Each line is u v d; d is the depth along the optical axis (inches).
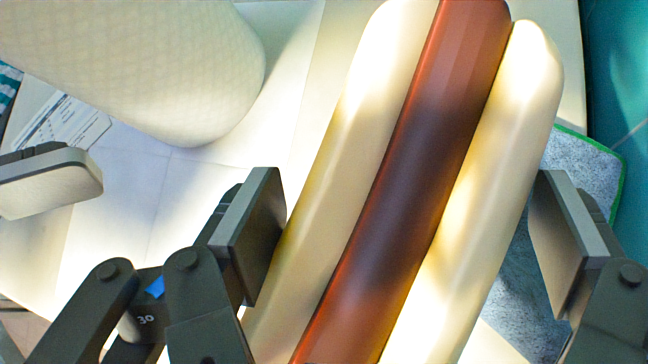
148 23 7.42
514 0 10.53
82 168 4.01
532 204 4.31
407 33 4.22
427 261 4.12
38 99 15.44
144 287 3.26
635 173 9.11
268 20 12.64
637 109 9.17
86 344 2.51
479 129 4.09
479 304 3.87
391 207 4.11
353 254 4.17
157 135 11.10
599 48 12.27
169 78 8.81
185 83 9.28
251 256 3.84
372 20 4.33
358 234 4.23
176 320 2.70
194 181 11.87
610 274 2.62
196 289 2.96
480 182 3.88
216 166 11.78
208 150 12.00
